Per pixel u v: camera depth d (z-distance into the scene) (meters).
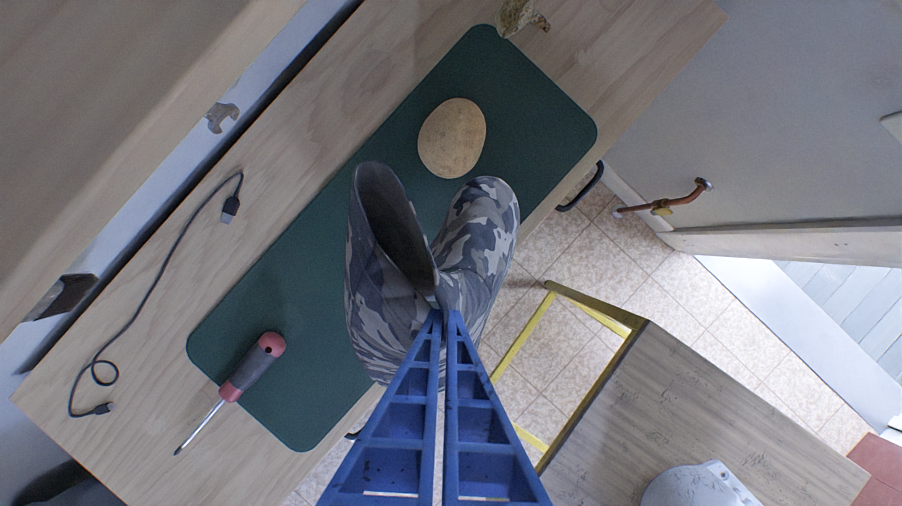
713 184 1.049
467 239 0.304
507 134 0.618
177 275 0.620
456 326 0.165
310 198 0.620
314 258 0.619
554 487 0.763
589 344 1.544
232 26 0.124
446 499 0.097
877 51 0.533
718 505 0.675
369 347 0.255
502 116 0.617
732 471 0.768
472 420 0.127
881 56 0.534
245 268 0.621
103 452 0.627
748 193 0.972
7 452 0.805
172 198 0.636
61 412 0.624
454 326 0.164
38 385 0.622
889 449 1.464
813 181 0.793
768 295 1.544
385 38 0.614
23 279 0.129
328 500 0.095
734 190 1.003
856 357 1.557
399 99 0.617
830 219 0.840
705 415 0.763
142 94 0.123
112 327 0.621
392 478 0.113
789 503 0.771
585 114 0.618
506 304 1.535
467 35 0.612
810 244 0.916
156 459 0.628
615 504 0.766
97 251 0.584
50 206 0.124
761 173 0.884
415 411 0.126
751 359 1.555
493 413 0.125
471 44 0.613
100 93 0.123
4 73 0.122
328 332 0.623
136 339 0.622
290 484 0.633
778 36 0.616
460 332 0.161
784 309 1.547
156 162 0.139
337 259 0.620
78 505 1.023
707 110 0.853
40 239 0.125
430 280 0.292
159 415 0.626
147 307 0.621
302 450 0.628
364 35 0.613
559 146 0.619
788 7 0.572
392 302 0.192
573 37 0.618
